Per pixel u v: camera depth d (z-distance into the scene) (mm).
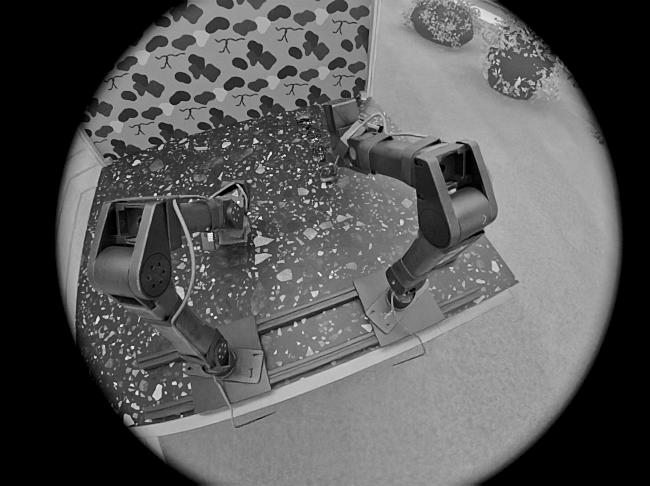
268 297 689
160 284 294
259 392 532
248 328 608
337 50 1020
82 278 704
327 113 501
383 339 597
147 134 999
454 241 299
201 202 441
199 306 672
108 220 289
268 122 1124
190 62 849
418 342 629
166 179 936
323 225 818
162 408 507
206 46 827
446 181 334
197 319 418
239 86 1001
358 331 641
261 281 714
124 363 579
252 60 935
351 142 477
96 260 260
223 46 852
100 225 272
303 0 815
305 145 1033
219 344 463
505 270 732
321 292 697
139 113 914
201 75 905
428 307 638
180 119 1012
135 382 556
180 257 753
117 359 582
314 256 757
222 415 535
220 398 522
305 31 913
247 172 949
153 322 333
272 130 1090
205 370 502
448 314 664
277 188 904
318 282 713
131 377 562
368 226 817
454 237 294
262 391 534
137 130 965
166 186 915
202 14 729
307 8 844
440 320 620
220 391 530
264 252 764
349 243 782
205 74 908
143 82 828
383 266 740
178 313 327
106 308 657
